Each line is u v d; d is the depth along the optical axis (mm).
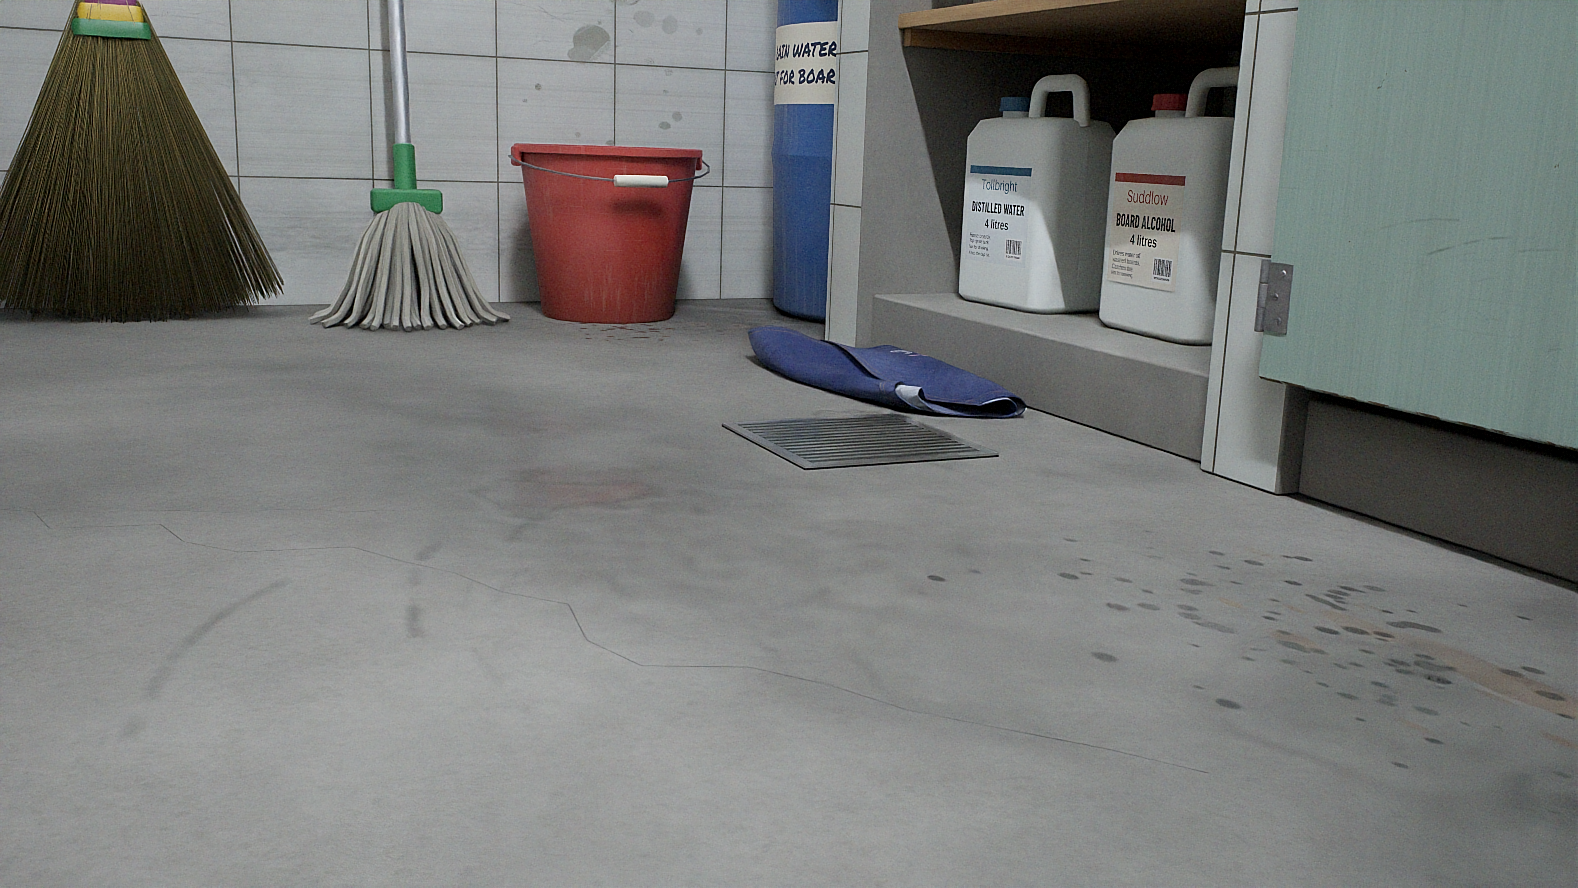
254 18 2153
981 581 943
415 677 747
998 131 1773
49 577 890
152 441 1273
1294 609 908
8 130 2054
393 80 2065
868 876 559
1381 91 1056
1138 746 690
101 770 630
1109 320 1613
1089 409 1475
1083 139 1702
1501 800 647
